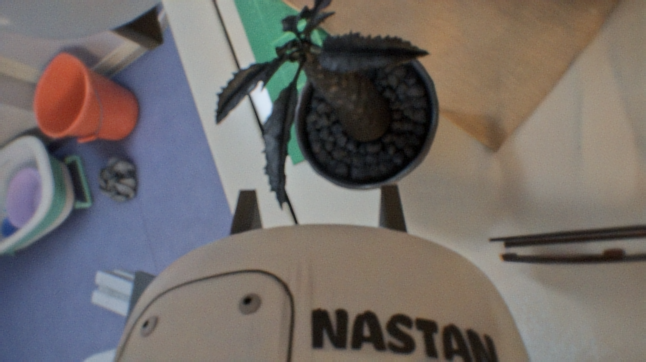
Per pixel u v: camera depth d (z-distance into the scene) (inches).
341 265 2.55
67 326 67.87
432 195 12.15
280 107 5.60
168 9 17.06
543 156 11.07
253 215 3.93
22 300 73.10
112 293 15.51
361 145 10.14
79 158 69.74
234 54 20.56
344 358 2.10
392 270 2.56
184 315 2.49
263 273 2.54
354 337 2.18
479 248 11.50
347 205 13.18
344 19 12.98
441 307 2.44
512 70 11.42
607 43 10.70
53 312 69.54
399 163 9.70
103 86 59.34
